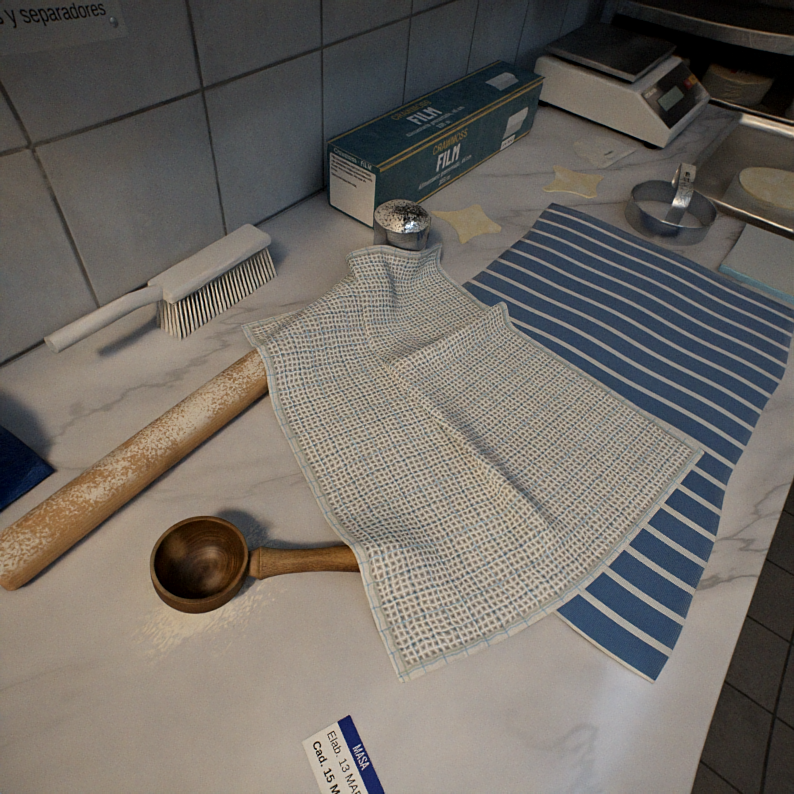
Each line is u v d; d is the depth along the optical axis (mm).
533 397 673
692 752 458
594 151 1091
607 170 1052
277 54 716
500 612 511
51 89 538
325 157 888
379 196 819
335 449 598
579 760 446
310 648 479
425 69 979
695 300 825
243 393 598
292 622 490
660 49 1165
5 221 562
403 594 503
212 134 700
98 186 617
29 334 642
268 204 840
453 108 922
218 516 545
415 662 477
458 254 847
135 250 697
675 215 880
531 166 1033
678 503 602
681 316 799
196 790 411
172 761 420
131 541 522
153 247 716
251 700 450
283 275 777
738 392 715
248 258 733
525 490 586
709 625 525
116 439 588
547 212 938
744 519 602
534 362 711
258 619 489
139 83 596
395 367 666
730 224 974
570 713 467
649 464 627
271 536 537
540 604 516
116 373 642
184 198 715
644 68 1096
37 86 529
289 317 718
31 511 487
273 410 631
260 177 800
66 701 438
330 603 503
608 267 855
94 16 535
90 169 601
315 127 837
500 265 836
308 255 810
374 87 896
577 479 605
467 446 597
